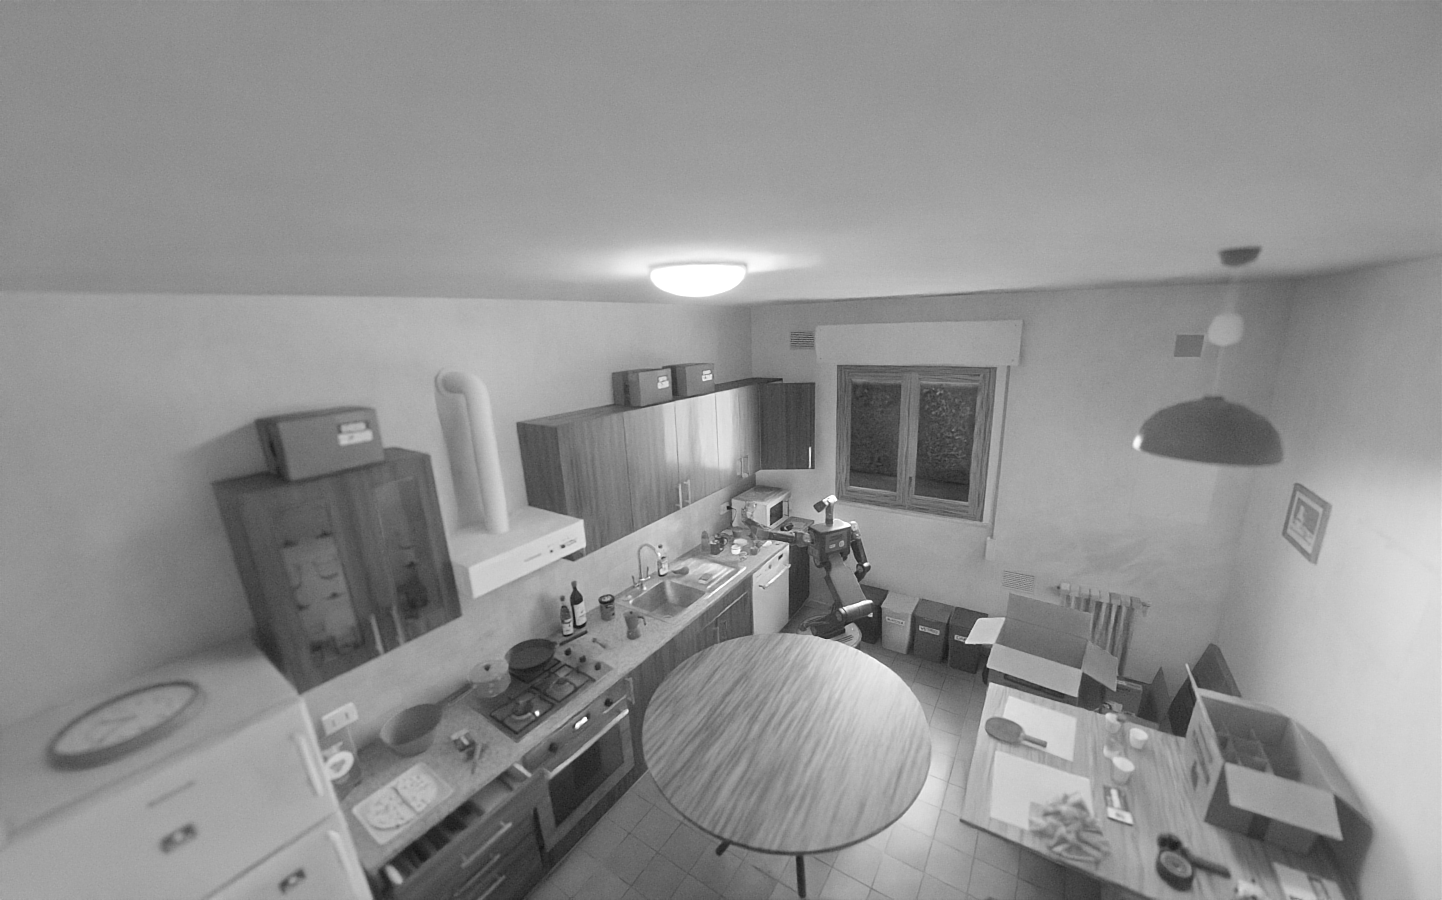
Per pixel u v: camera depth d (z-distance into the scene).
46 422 1.290
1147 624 3.264
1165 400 2.954
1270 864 1.586
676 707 2.515
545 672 2.551
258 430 1.644
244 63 0.327
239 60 0.323
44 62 0.303
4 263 0.879
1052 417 3.315
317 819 1.411
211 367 1.573
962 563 3.874
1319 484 2.113
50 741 1.150
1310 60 0.364
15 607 1.270
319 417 1.626
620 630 2.921
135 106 0.370
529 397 2.626
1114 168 0.642
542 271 1.505
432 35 0.315
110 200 0.583
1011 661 2.684
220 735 1.233
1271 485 2.574
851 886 2.287
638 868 2.406
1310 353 2.313
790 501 4.493
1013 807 1.873
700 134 0.509
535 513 2.548
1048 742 2.163
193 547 1.578
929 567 4.029
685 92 0.416
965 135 0.527
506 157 0.546
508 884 2.104
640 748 2.798
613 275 1.695
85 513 1.368
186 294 1.502
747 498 4.316
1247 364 2.707
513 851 2.112
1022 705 2.393
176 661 1.535
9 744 1.187
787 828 1.857
